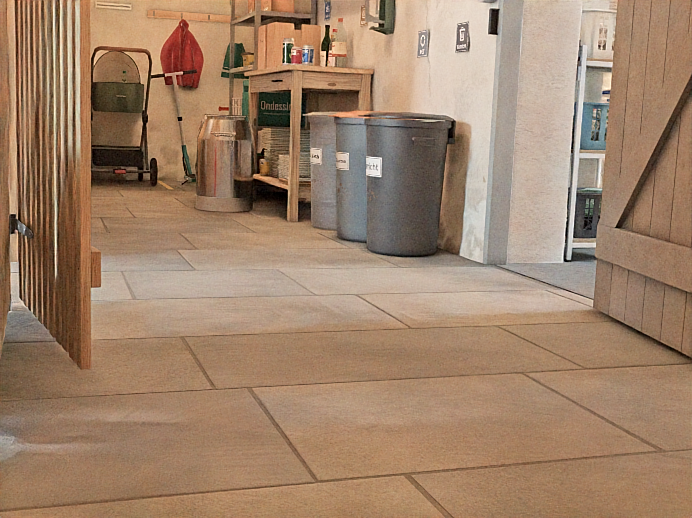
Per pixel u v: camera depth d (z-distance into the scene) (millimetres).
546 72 3950
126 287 3132
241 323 2660
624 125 2832
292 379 2113
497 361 2349
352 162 4470
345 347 2430
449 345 2497
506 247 3970
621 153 2850
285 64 5409
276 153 5989
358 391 2040
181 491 1464
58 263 2194
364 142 4428
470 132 4120
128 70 7703
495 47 3878
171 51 7772
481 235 4016
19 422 1753
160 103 7960
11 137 3468
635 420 1916
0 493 1429
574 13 3948
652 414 1961
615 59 2904
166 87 7951
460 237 4235
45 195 2310
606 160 2957
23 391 1944
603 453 1713
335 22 5976
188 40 7829
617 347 2551
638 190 2719
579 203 4160
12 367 2118
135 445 1656
